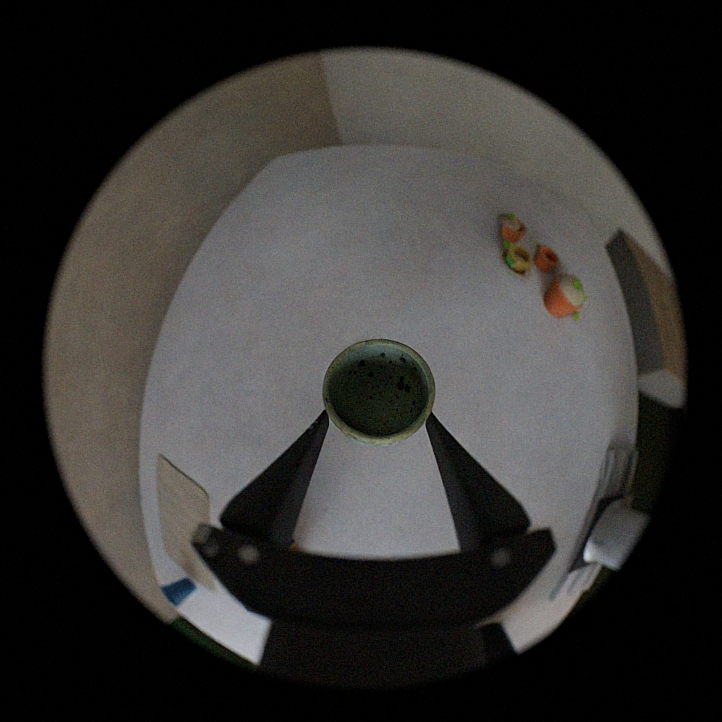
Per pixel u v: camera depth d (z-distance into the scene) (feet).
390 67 1.219
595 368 0.921
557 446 0.879
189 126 0.676
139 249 1.063
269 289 1.287
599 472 0.760
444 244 1.219
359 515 0.949
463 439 0.975
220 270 1.414
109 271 0.815
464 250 1.196
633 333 2.473
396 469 0.984
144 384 1.536
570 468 0.827
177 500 1.042
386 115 2.637
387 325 1.140
